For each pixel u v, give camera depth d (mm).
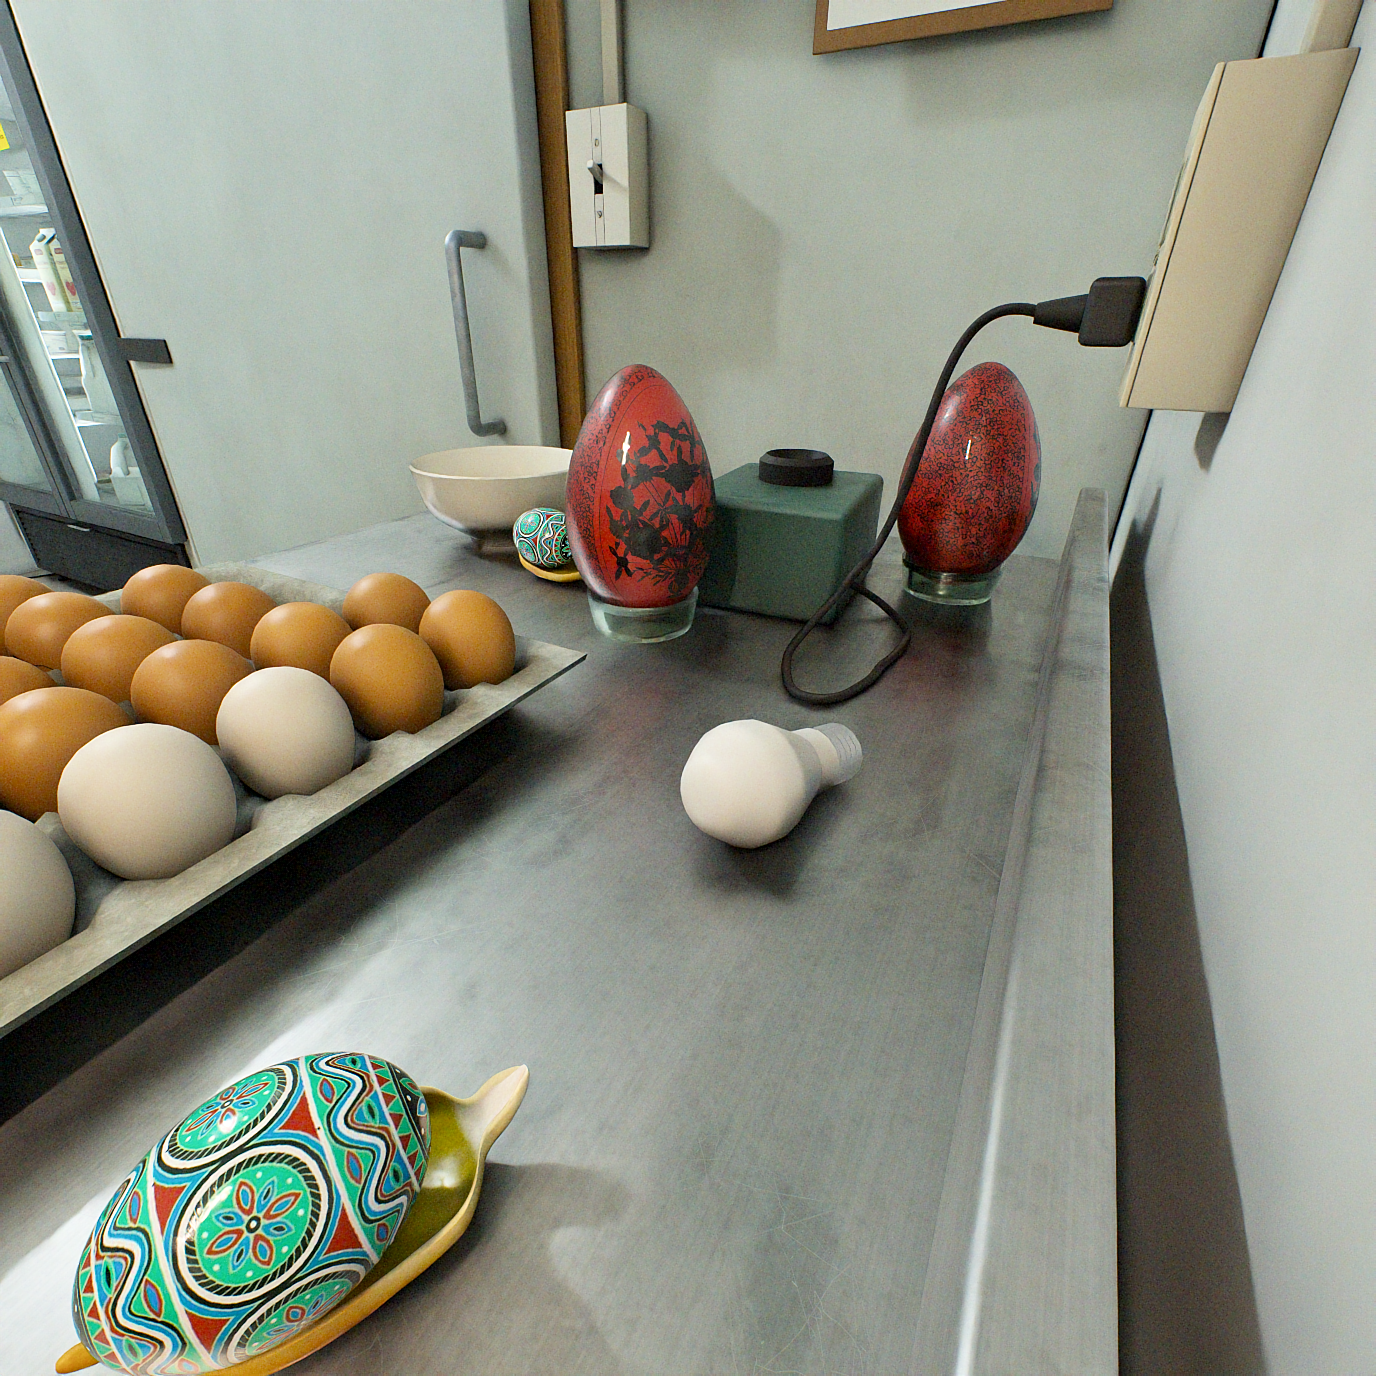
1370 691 118
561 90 716
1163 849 218
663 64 674
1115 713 381
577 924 224
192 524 1321
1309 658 146
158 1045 186
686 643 419
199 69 873
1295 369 211
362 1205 120
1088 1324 89
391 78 755
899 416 702
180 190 975
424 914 228
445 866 247
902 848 258
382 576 342
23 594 334
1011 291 617
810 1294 140
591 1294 140
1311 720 138
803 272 690
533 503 547
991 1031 137
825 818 273
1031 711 350
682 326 771
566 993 201
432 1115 161
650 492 364
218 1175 114
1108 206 563
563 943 218
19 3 975
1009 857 224
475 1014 195
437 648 314
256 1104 123
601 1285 141
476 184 758
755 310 727
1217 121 254
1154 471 487
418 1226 143
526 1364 130
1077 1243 97
